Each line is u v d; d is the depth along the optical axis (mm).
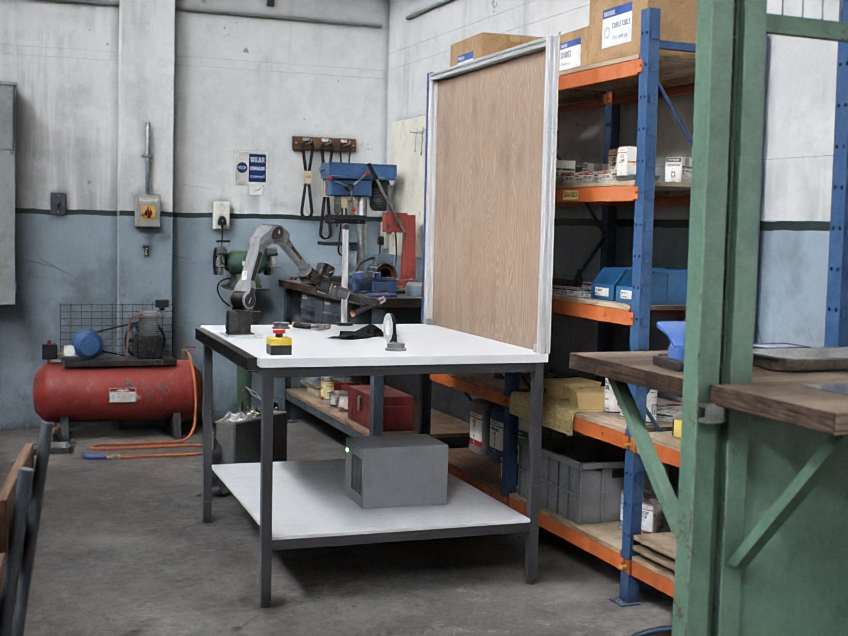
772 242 3847
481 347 4097
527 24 5500
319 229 7171
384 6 7259
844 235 2861
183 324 6967
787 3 3761
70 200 6673
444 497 4165
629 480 3793
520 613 3699
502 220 4295
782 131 3794
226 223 6965
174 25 6689
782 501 1687
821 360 1961
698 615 1802
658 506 3956
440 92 4886
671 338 1957
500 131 4307
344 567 4152
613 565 3897
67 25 6588
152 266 6755
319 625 3544
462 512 4050
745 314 1788
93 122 6684
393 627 3543
